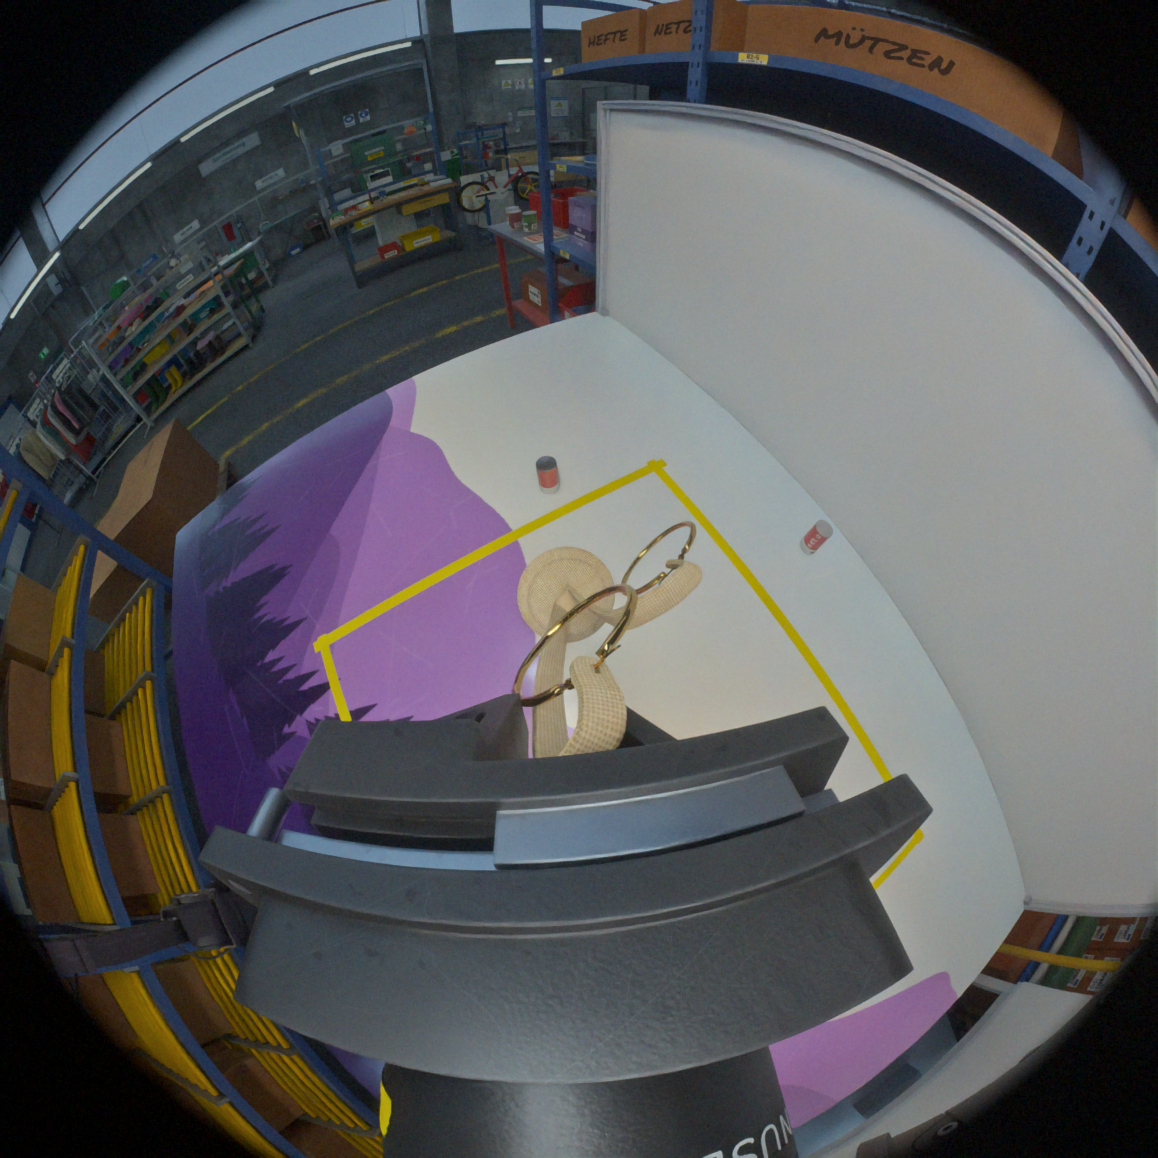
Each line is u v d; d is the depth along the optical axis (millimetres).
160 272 2681
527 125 4521
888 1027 203
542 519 616
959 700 457
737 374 644
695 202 450
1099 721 175
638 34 294
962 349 260
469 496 638
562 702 119
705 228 478
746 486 646
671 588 138
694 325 661
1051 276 99
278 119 1834
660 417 715
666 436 693
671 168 426
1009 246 124
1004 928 231
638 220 582
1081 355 115
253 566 587
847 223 283
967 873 327
